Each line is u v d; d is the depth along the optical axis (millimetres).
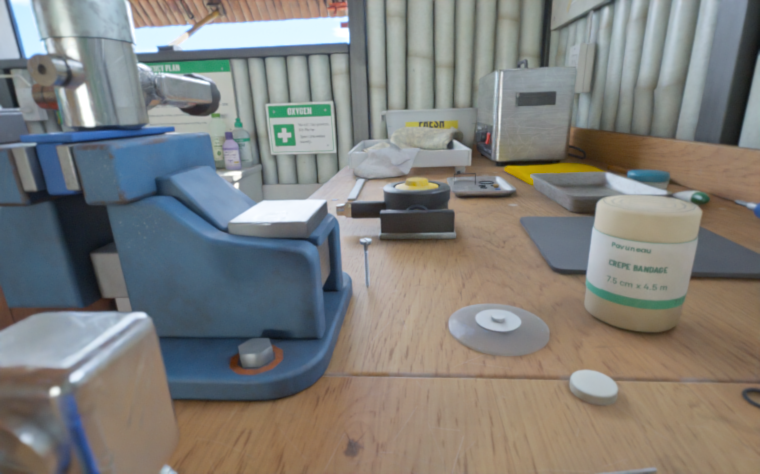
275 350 221
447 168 949
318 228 242
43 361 68
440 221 417
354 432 182
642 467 159
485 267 362
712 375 211
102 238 256
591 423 182
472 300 301
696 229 234
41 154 202
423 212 416
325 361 221
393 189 452
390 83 1537
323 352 220
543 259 375
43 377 66
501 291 314
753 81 579
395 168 835
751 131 576
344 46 1470
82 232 241
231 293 224
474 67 1519
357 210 473
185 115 1597
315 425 187
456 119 1241
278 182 1754
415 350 242
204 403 203
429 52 1496
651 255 234
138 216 214
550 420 185
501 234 452
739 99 605
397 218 420
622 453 166
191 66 1539
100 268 247
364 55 1500
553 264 350
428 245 425
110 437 73
